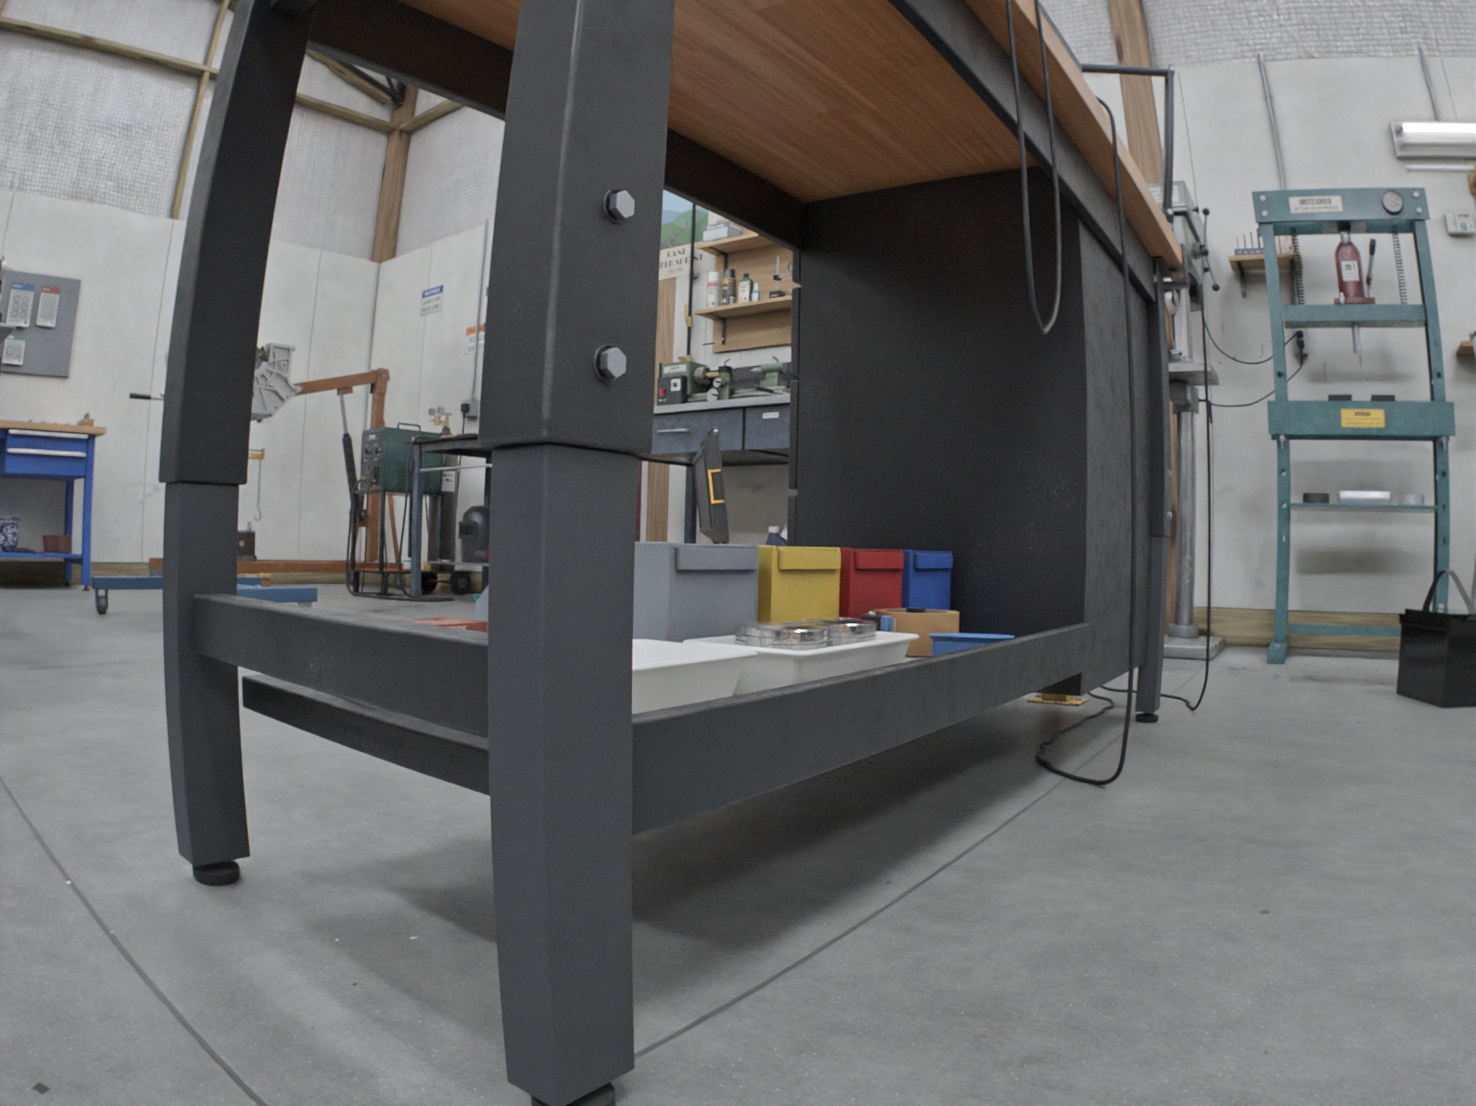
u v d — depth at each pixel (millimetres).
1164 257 1656
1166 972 616
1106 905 771
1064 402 1284
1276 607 2789
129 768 1044
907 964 670
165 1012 475
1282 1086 425
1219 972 602
